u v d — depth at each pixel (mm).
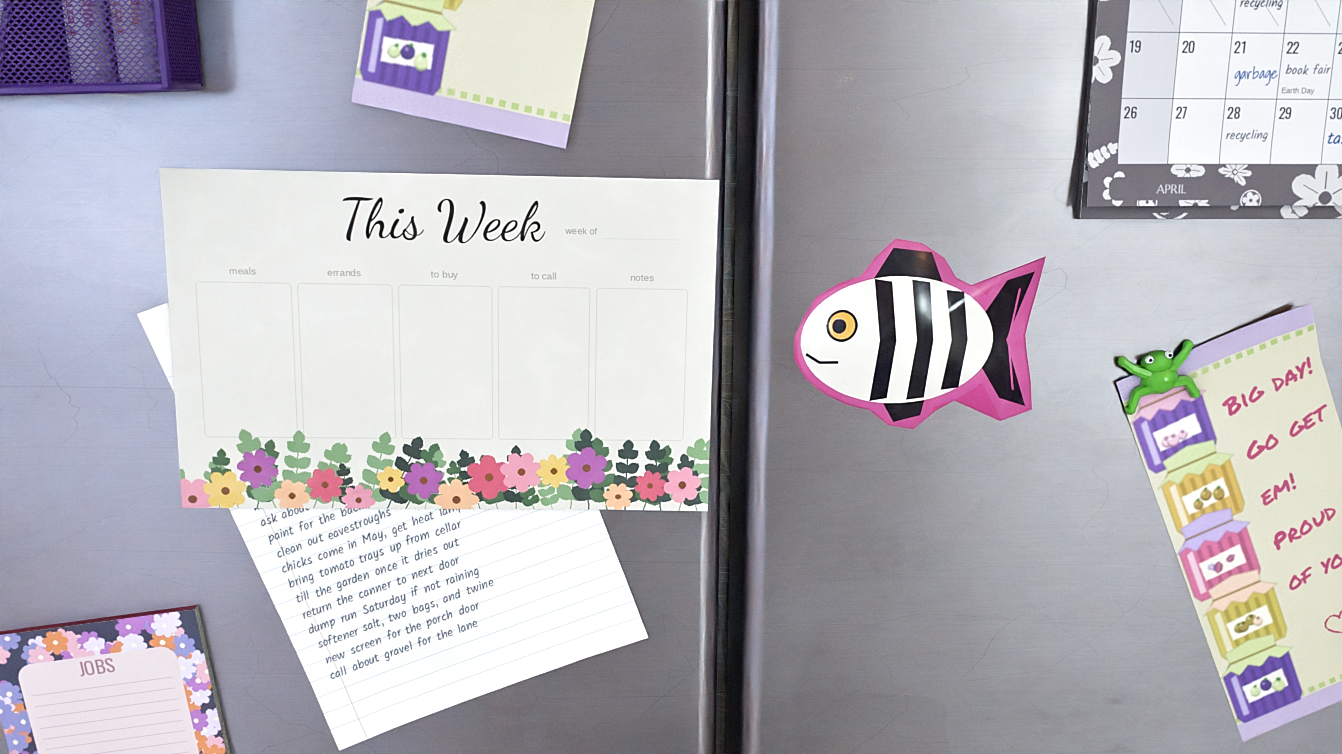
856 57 588
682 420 622
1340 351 638
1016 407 632
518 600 640
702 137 593
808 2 581
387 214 590
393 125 582
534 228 596
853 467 636
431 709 650
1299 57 596
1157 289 624
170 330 597
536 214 594
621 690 656
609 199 594
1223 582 663
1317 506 656
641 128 590
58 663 627
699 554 641
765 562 645
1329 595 669
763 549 643
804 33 584
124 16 518
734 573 689
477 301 602
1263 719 684
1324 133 605
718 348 621
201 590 629
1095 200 599
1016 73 595
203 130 577
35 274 588
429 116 574
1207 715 681
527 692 653
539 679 652
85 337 596
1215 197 607
